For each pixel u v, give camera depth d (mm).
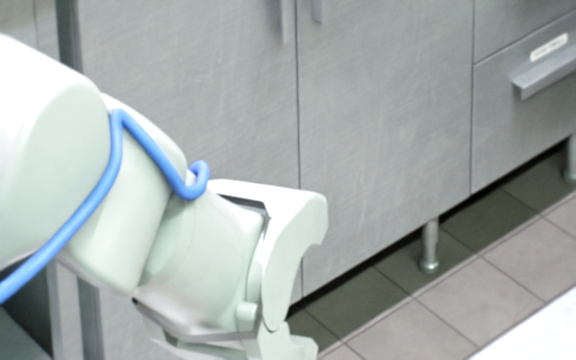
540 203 3913
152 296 979
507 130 3654
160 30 2957
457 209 3907
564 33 3689
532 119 3700
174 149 929
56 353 3057
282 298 1061
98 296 3041
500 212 3891
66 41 2889
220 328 1034
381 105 3375
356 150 3364
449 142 3541
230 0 3042
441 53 3448
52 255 855
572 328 1902
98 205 876
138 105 2972
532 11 3598
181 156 937
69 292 3001
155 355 3165
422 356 3505
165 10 2952
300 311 3635
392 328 3579
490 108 3597
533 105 3688
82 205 870
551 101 3726
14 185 843
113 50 2902
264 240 1047
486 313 3607
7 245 856
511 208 3902
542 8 3617
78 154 865
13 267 3298
